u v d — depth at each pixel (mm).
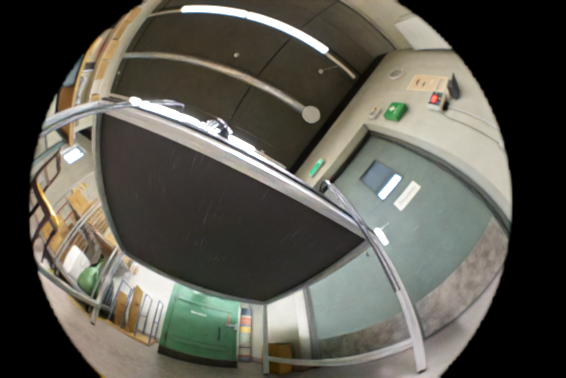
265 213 520
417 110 604
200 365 564
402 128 808
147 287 1231
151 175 398
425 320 252
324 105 2274
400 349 152
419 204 688
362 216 1235
